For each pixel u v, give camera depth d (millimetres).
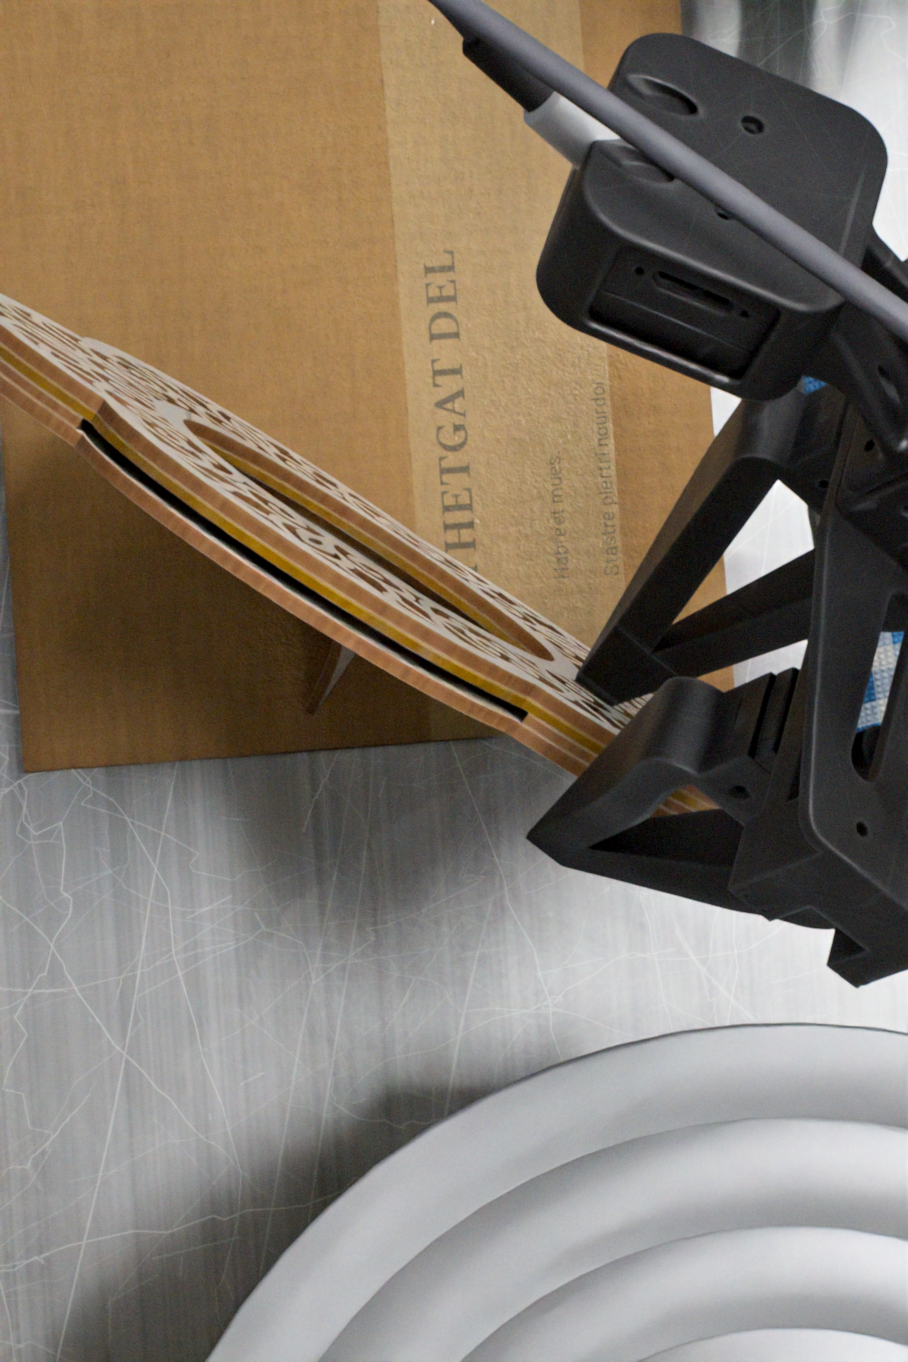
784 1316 720
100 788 822
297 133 827
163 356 824
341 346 824
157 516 637
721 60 566
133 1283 815
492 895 820
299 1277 721
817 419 653
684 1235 721
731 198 532
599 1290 720
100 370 711
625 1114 722
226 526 632
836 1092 723
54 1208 816
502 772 822
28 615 820
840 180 561
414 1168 722
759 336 555
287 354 824
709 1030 723
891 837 579
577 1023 818
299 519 676
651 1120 722
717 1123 722
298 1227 816
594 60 828
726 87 563
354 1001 819
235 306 824
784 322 547
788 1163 722
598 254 546
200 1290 815
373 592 634
